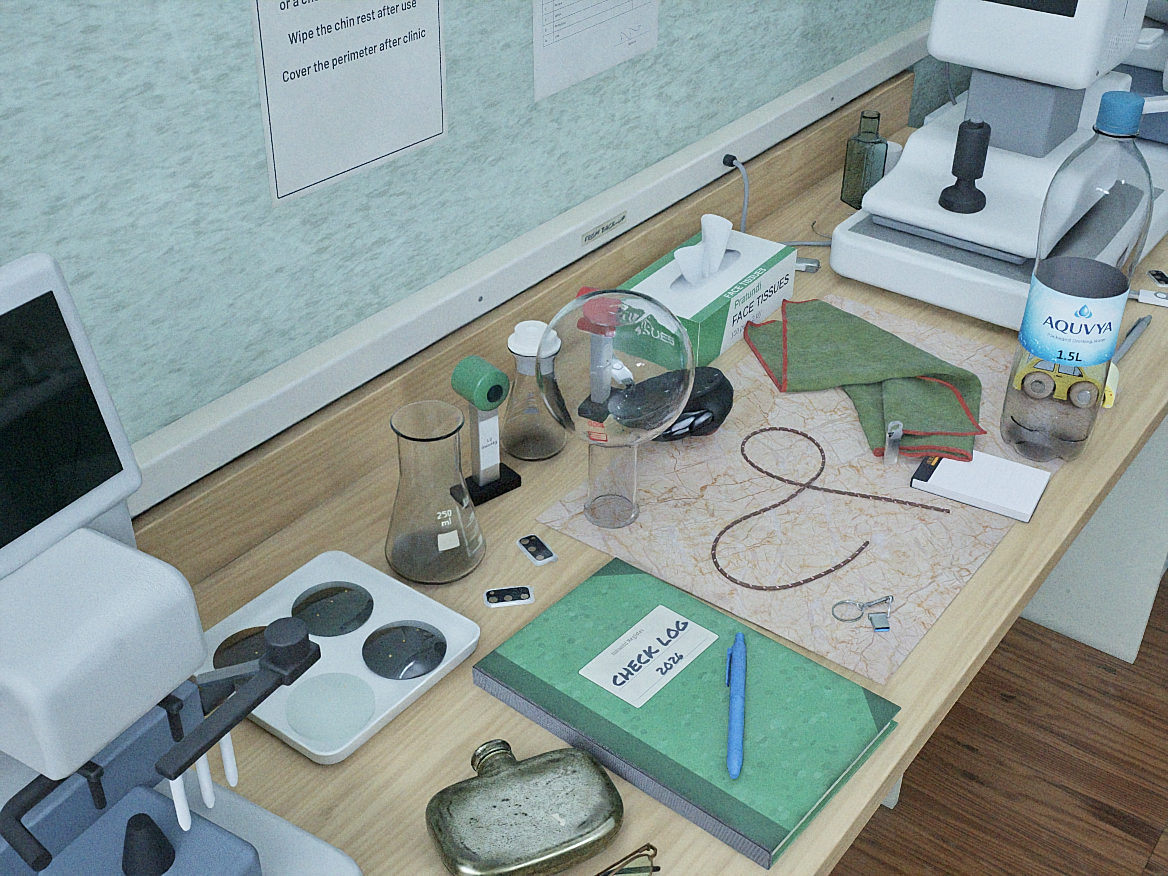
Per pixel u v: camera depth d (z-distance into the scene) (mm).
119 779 757
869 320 1493
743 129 1618
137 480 711
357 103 1124
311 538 1164
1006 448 1286
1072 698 2079
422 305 1243
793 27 1687
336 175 1133
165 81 965
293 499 1172
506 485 1216
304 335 1169
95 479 687
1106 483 1248
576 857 867
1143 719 2044
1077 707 2063
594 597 1076
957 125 1616
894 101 1922
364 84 1123
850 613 1087
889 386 1347
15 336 643
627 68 1425
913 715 997
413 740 971
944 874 1804
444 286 1275
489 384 1143
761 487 1230
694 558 1144
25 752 620
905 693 1015
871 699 985
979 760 1972
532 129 1329
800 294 1547
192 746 630
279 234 1105
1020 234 1456
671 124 1534
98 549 671
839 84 1769
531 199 1367
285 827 817
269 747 964
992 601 1104
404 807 920
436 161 1230
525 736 975
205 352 1083
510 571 1130
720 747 944
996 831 1864
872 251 1515
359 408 1202
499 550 1153
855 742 949
